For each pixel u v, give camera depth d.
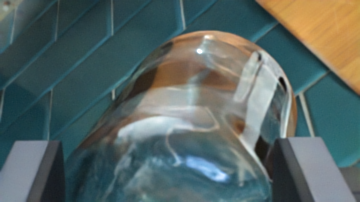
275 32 0.761
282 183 0.130
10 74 1.174
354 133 0.611
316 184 0.116
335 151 0.615
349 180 0.129
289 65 0.717
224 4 0.854
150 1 0.988
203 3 0.889
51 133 0.972
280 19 0.485
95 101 0.940
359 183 0.128
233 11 0.834
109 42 0.999
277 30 0.760
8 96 1.137
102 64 0.979
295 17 0.484
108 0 1.074
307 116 0.665
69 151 0.915
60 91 1.021
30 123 1.030
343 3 0.480
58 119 0.980
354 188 0.126
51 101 1.030
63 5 1.178
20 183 0.118
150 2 0.981
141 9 0.994
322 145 0.132
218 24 0.840
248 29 0.795
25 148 0.132
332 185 0.116
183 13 0.913
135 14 0.997
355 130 0.612
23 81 1.128
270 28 0.775
